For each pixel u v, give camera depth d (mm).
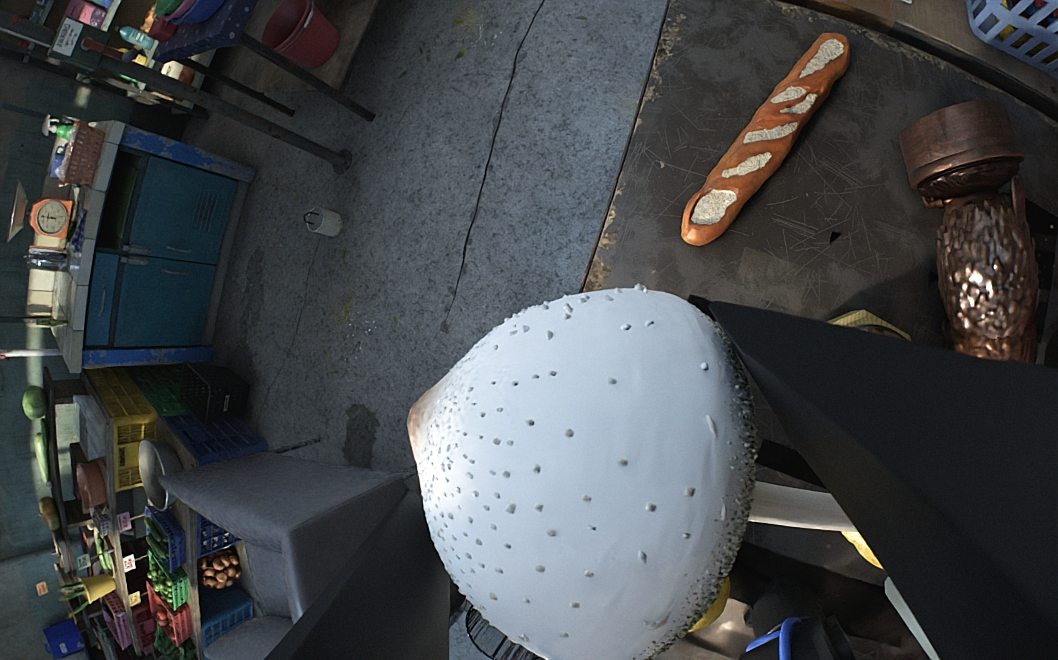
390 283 1516
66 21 495
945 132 172
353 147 1610
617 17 1206
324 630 50
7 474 1545
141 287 1500
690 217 300
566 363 51
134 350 1535
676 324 53
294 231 1729
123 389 1605
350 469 1157
